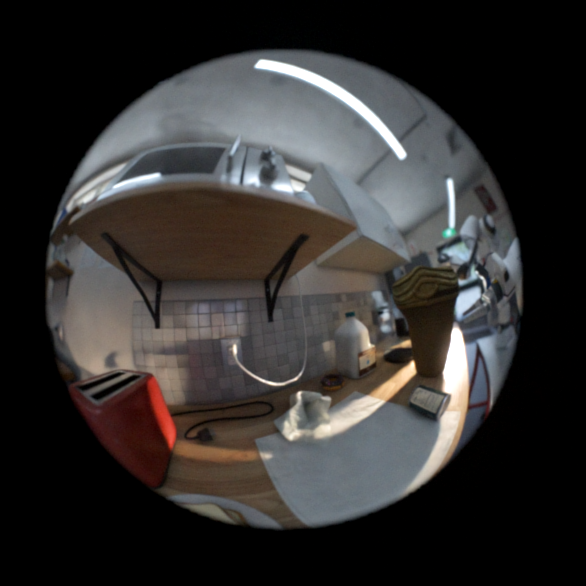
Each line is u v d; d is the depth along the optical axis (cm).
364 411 22.2
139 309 31.0
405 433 8.8
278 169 19.8
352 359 43.3
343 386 38.7
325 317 64.0
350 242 48.6
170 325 35.7
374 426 15.6
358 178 118.7
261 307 52.0
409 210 160.8
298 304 59.4
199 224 18.6
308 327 58.4
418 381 22.2
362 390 32.4
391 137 31.4
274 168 18.8
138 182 9.3
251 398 38.6
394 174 99.7
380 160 85.3
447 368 17.2
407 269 152.6
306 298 62.1
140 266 23.8
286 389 44.3
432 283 21.2
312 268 69.3
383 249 55.7
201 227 19.5
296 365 51.1
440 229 148.1
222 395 36.2
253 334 47.8
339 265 74.5
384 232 59.6
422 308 24.2
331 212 22.0
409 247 154.0
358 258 65.9
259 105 38.3
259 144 77.6
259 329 49.3
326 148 84.8
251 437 19.2
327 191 57.0
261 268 42.9
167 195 11.0
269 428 22.8
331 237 28.9
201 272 38.0
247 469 9.2
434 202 120.6
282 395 40.0
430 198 116.1
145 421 6.9
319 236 28.2
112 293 25.2
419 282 24.4
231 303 47.5
